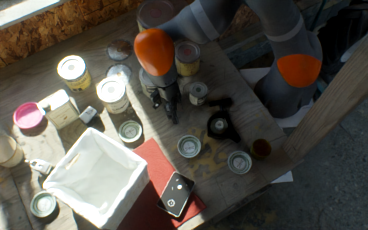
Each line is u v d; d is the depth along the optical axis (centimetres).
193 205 135.0
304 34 121.7
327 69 241.7
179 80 158.1
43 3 145.8
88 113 145.8
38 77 159.3
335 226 226.5
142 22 147.8
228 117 147.2
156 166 141.6
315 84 157.2
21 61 163.1
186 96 154.7
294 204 232.5
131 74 159.3
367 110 260.3
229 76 158.8
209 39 111.4
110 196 135.2
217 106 152.6
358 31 213.4
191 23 107.6
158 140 146.3
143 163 120.3
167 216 133.5
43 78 159.1
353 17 215.4
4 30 145.7
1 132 148.4
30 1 146.3
